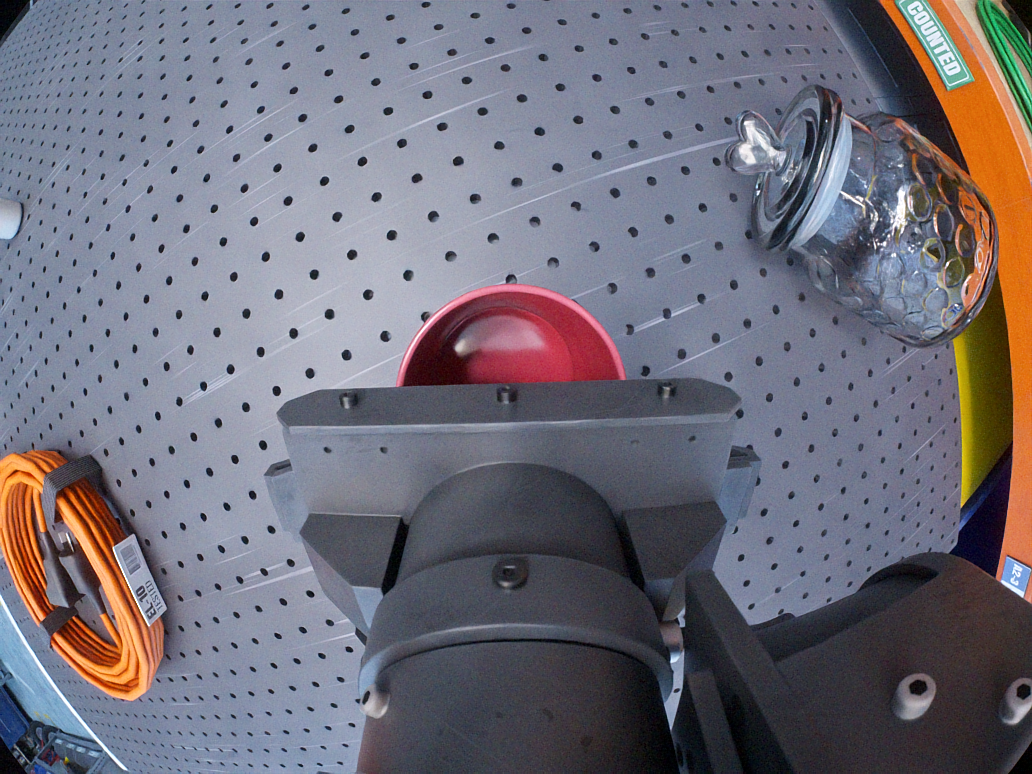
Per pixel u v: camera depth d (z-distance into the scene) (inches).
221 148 8.72
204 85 8.36
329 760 11.17
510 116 9.19
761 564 11.02
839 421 10.66
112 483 9.54
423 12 8.62
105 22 7.10
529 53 8.98
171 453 9.63
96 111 7.90
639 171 9.53
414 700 2.18
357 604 3.74
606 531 3.89
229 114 8.60
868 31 13.77
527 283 9.70
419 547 3.64
